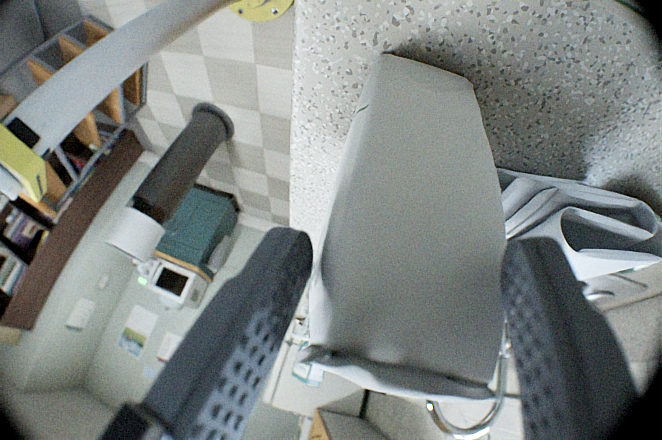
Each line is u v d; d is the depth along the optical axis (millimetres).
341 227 65
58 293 1359
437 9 95
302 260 64
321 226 312
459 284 56
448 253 59
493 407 371
